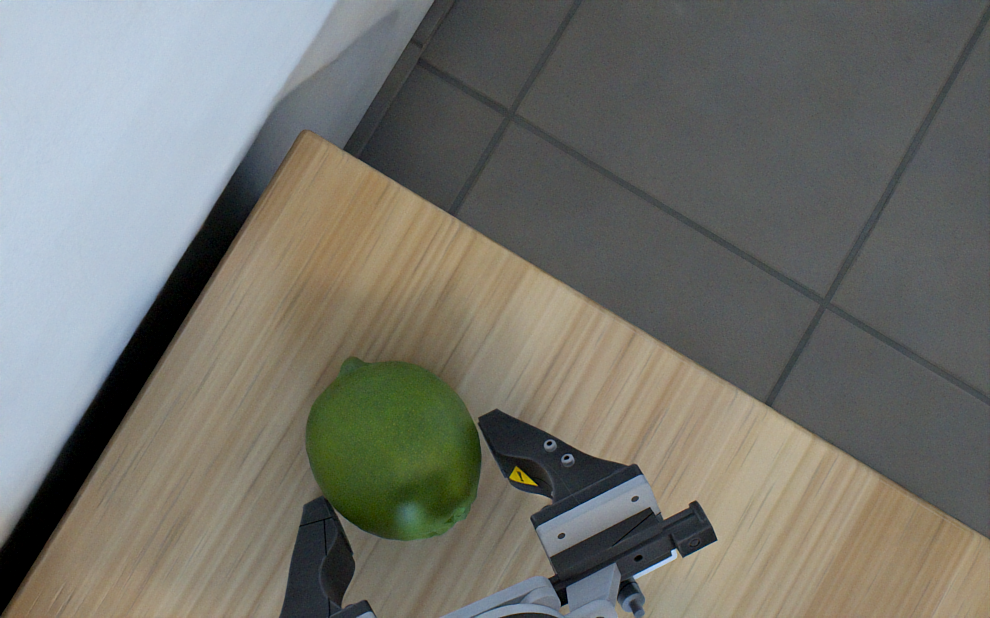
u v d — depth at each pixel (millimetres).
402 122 1771
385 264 855
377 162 1765
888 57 1787
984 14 1795
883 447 1731
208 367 847
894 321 1749
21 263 486
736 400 848
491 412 814
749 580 836
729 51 1786
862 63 1786
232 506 838
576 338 851
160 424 843
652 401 848
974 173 1771
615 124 1774
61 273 559
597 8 1791
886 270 1756
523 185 1763
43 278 533
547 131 1772
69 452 896
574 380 849
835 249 1758
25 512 862
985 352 1746
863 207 1765
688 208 1762
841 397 1737
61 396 736
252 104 784
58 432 800
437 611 832
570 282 1750
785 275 1754
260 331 850
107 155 516
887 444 1731
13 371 580
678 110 1777
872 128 1777
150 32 472
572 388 848
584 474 773
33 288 526
